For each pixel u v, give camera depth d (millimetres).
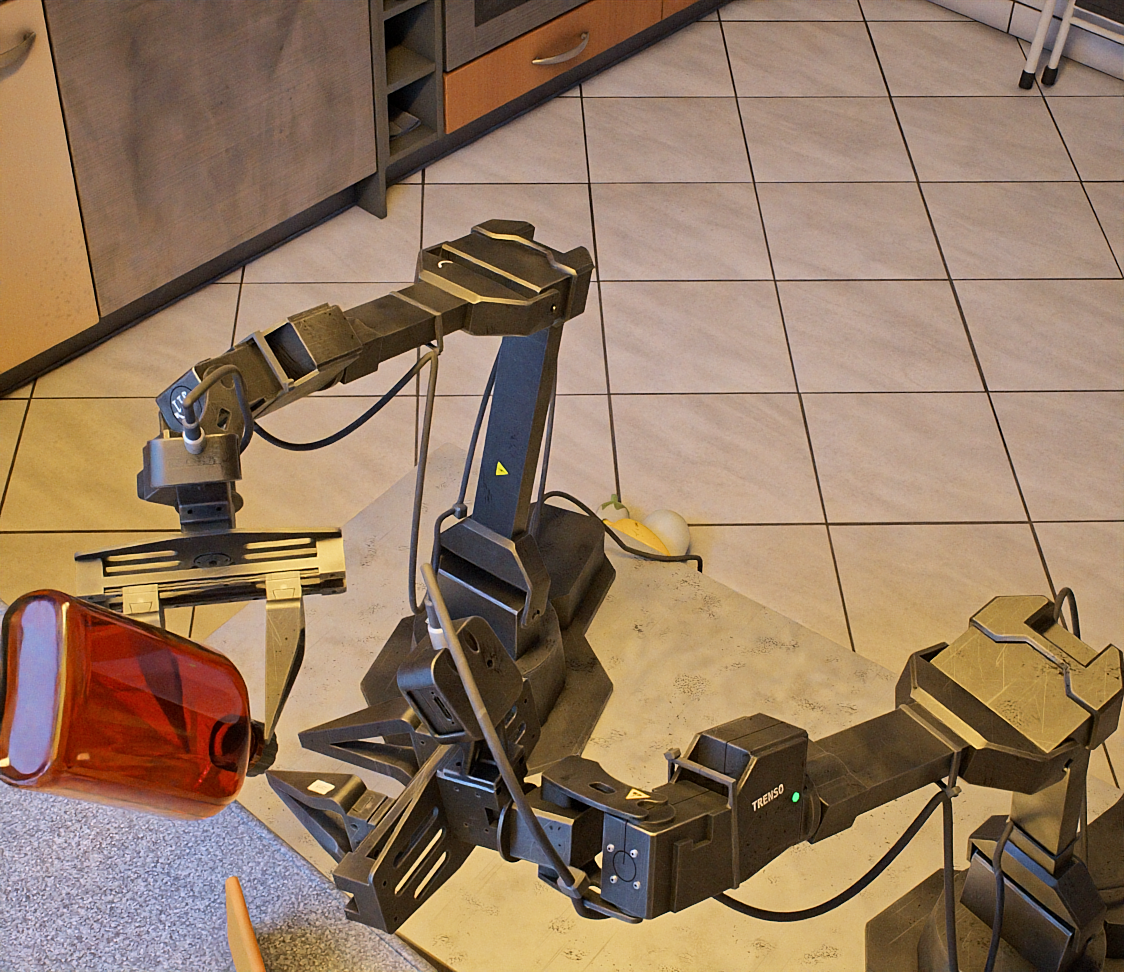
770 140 3555
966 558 2718
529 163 3479
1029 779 1027
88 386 2971
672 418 2940
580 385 2997
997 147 3552
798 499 2806
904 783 985
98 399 2947
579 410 2950
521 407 1432
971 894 1354
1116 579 2692
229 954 1204
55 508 2760
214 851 1264
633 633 1675
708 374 3024
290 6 2911
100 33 2659
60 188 2742
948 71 3761
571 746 1565
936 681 1054
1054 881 1259
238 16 2840
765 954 1429
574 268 1330
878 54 3807
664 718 1602
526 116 3602
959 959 1333
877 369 3042
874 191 3431
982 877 1334
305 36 2967
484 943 1431
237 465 983
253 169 3025
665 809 869
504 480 1469
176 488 1029
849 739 989
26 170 2678
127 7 2673
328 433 2897
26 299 2796
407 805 906
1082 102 3681
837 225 3347
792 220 3356
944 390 3005
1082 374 3043
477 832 906
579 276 1331
